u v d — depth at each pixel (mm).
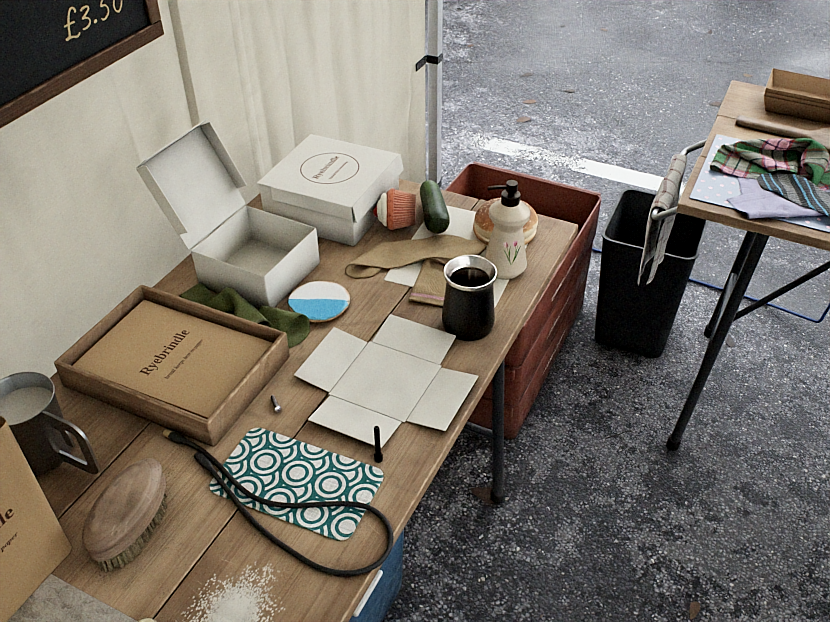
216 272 1344
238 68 1576
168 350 1221
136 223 1473
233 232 1431
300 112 1819
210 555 1000
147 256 1527
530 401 2126
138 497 986
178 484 1081
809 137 1734
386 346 1274
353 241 1465
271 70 1672
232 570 984
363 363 1246
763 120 1784
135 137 1405
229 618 936
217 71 1527
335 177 1484
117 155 1379
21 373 1086
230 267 1317
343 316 1331
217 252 1408
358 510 1046
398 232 1504
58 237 1310
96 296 1430
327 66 1893
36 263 1279
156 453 1120
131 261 1490
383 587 1629
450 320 1271
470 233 1500
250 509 1051
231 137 1625
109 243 1424
